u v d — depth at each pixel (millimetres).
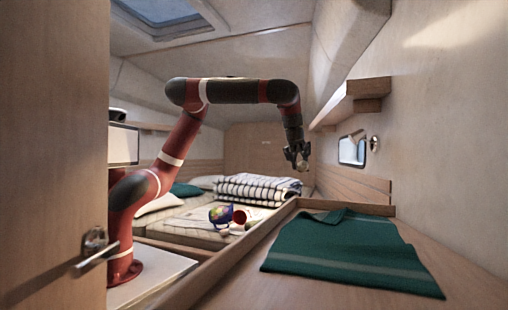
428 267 414
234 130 3218
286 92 768
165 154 983
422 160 616
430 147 583
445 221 523
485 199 419
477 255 434
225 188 1796
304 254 447
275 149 2989
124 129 865
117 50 1816
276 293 329
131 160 914
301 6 1233
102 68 512
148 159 2397
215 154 3158
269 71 1928
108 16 528
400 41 750
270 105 2559
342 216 688
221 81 792
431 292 329
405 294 332
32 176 362
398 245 452
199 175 2932
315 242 508
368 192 991
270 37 1545
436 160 558
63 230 420
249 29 1472
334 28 1109
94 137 492
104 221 528
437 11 566
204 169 2997
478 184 435
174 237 1146
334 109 1123
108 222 768
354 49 1122
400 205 729
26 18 349
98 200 507
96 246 492
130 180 804
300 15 1313
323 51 1393
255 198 1726
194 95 817
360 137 921
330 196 1826
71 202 436
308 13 1293
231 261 391
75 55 439
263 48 1659
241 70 1958
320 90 1792
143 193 819
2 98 319
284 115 906
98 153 505
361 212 780
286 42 1575
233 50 1716
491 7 415
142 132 2340
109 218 767
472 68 455
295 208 847
